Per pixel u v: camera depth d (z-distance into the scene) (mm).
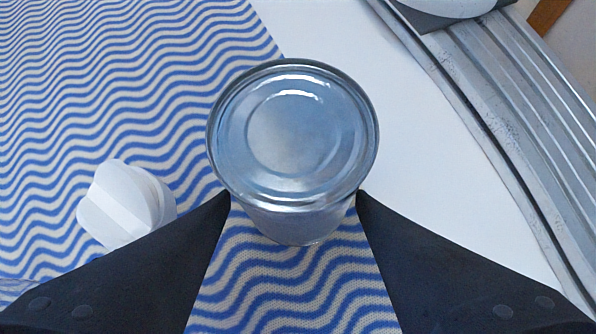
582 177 202
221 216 135
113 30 321
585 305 188
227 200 149
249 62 295
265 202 132
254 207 128
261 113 149
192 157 260
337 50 299
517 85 234
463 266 75
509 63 243
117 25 324
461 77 243
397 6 262
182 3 331
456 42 260
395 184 248
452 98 267
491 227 231
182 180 252
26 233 235
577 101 233
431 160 254
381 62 293
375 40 303
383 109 273
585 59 976
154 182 226
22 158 264
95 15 335
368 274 221
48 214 242
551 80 237
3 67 314
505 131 220
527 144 214
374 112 143
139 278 70
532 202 220
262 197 133
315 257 227
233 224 238
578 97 231
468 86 240
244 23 314
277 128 146
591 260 177
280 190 134
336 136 143
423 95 278
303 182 135
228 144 143
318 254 228
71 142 269
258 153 141
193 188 249
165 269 78
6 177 256
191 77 290
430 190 245
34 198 248
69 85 295
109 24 326
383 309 211
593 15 871
